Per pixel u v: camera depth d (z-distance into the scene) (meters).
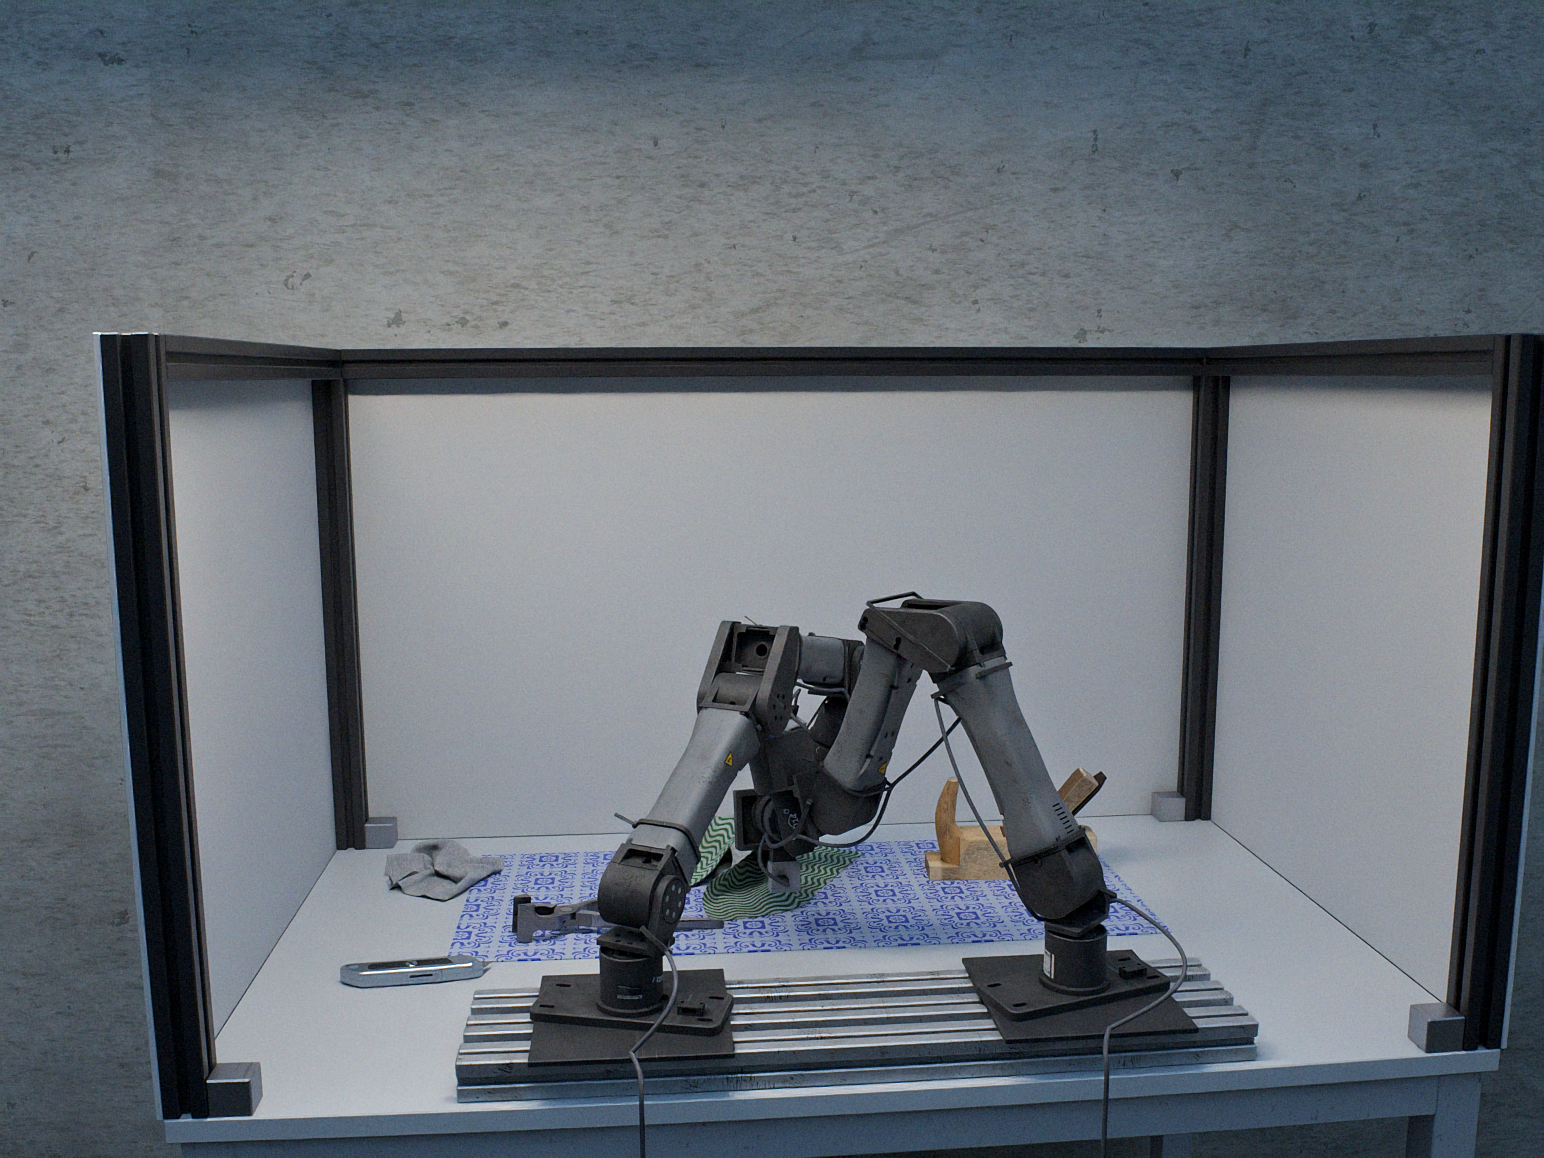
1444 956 1.447
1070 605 2.040
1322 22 2.036
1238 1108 1.338
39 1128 2.119
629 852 1.360
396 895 1.780
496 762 1.993
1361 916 1.623
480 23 1.937
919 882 1.818
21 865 2.056
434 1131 1.253
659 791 2.022
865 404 1.968
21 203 1.919
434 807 1.994
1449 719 1.436
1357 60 2.049
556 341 2.011
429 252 1.977
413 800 1.990
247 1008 1.454
